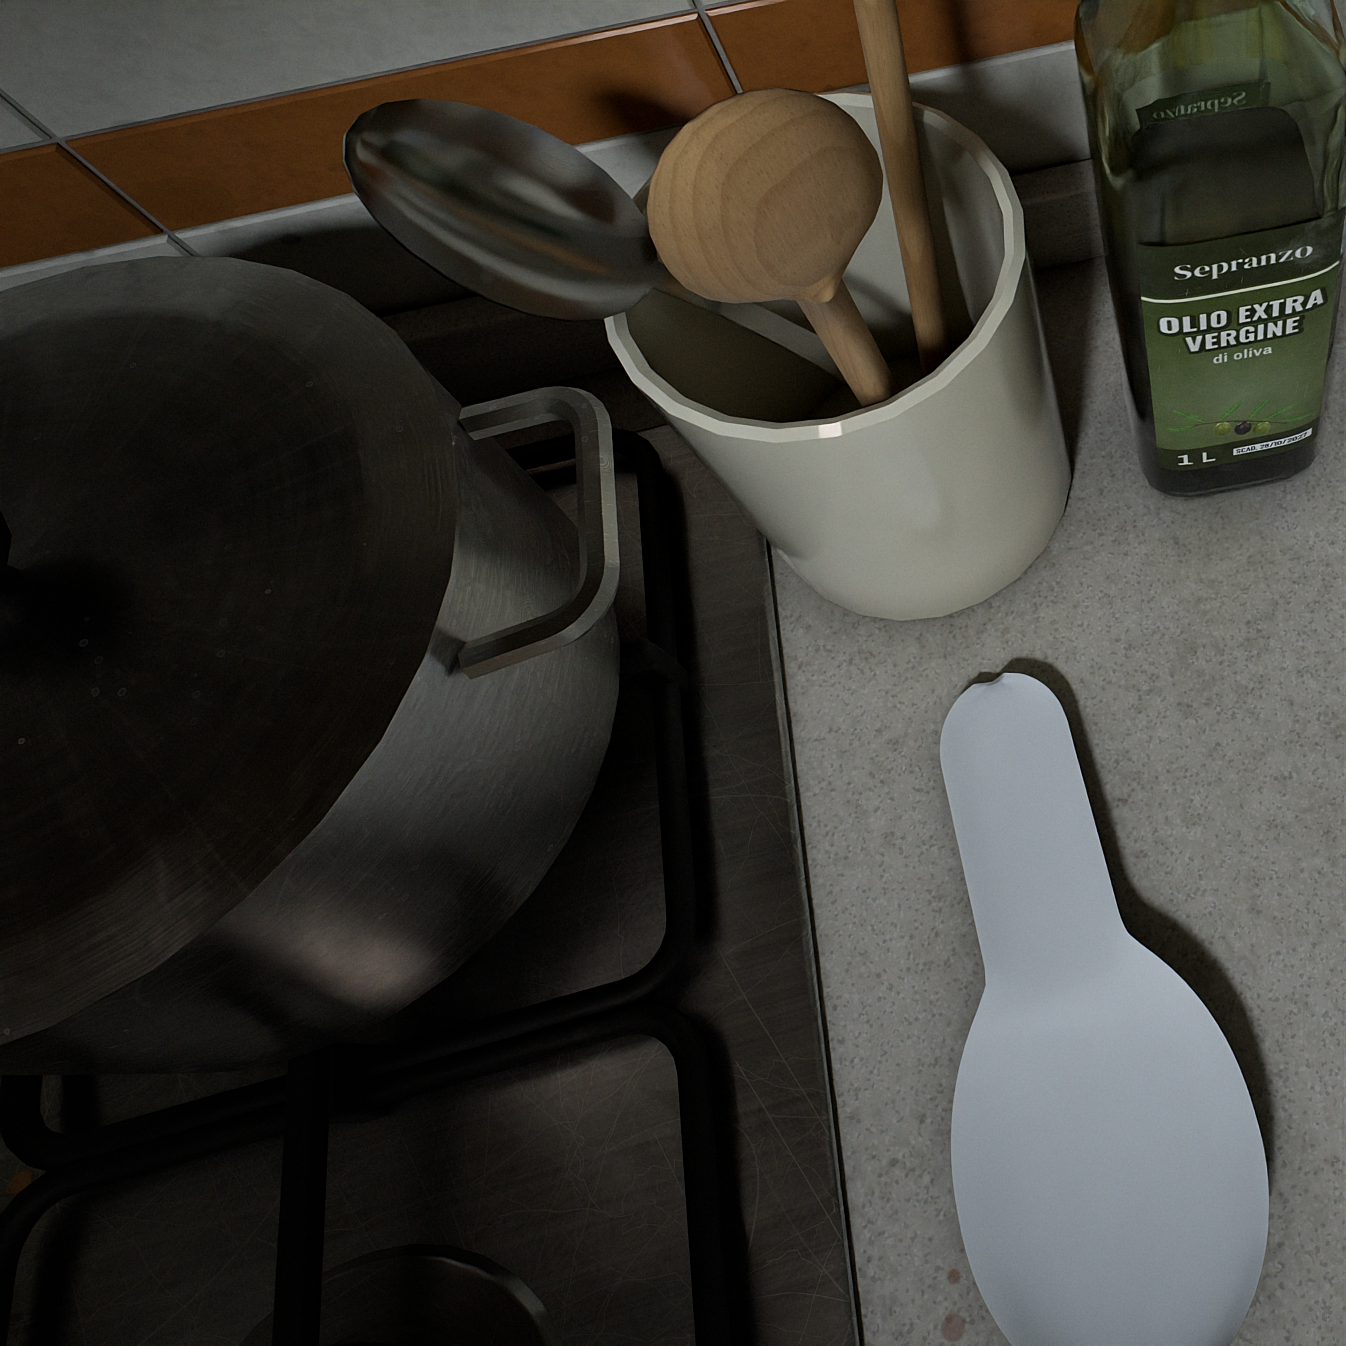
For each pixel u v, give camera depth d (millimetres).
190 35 395
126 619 322
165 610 324
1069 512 526
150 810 303
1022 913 448
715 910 451
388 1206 412
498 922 402
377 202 335
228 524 335
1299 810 470
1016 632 503
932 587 475
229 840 302
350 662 321
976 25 474
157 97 410
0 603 321
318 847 313
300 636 322
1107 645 500
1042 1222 408
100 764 307
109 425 349
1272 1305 402
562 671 399
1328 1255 407
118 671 317
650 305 409
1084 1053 429
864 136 265
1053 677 494
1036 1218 409
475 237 360
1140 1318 392
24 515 335
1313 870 461
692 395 432
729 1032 433
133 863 298
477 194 363
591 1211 410
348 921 339
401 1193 413
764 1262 403
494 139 364
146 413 351
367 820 324
